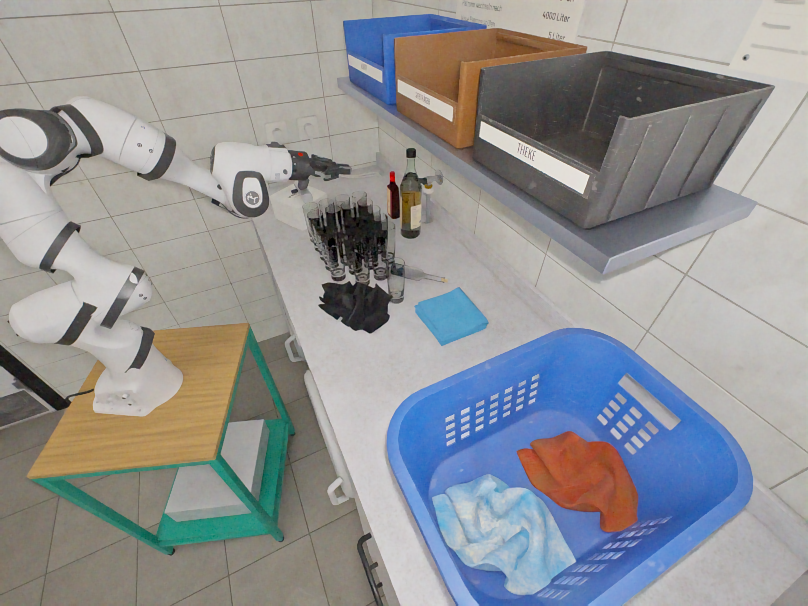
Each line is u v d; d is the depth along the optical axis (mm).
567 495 668
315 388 1153
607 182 440
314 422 1787
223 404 1010
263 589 1320
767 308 569
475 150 639
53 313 757
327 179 980
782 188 510
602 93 675
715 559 622
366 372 908
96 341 834
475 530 632
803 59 451
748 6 485
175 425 967
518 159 550
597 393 756
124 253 1534
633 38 620
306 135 1554
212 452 913
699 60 549
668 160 465
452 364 922
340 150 1670
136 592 1320
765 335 582
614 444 742
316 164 987
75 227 770
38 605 1296
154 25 1159
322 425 1090
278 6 1264
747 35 489
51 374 1720
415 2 1134
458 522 662
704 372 688
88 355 1743
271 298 2008
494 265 1158
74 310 774
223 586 1328
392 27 1028
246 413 1827
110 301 805
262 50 1319
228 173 874
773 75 478
